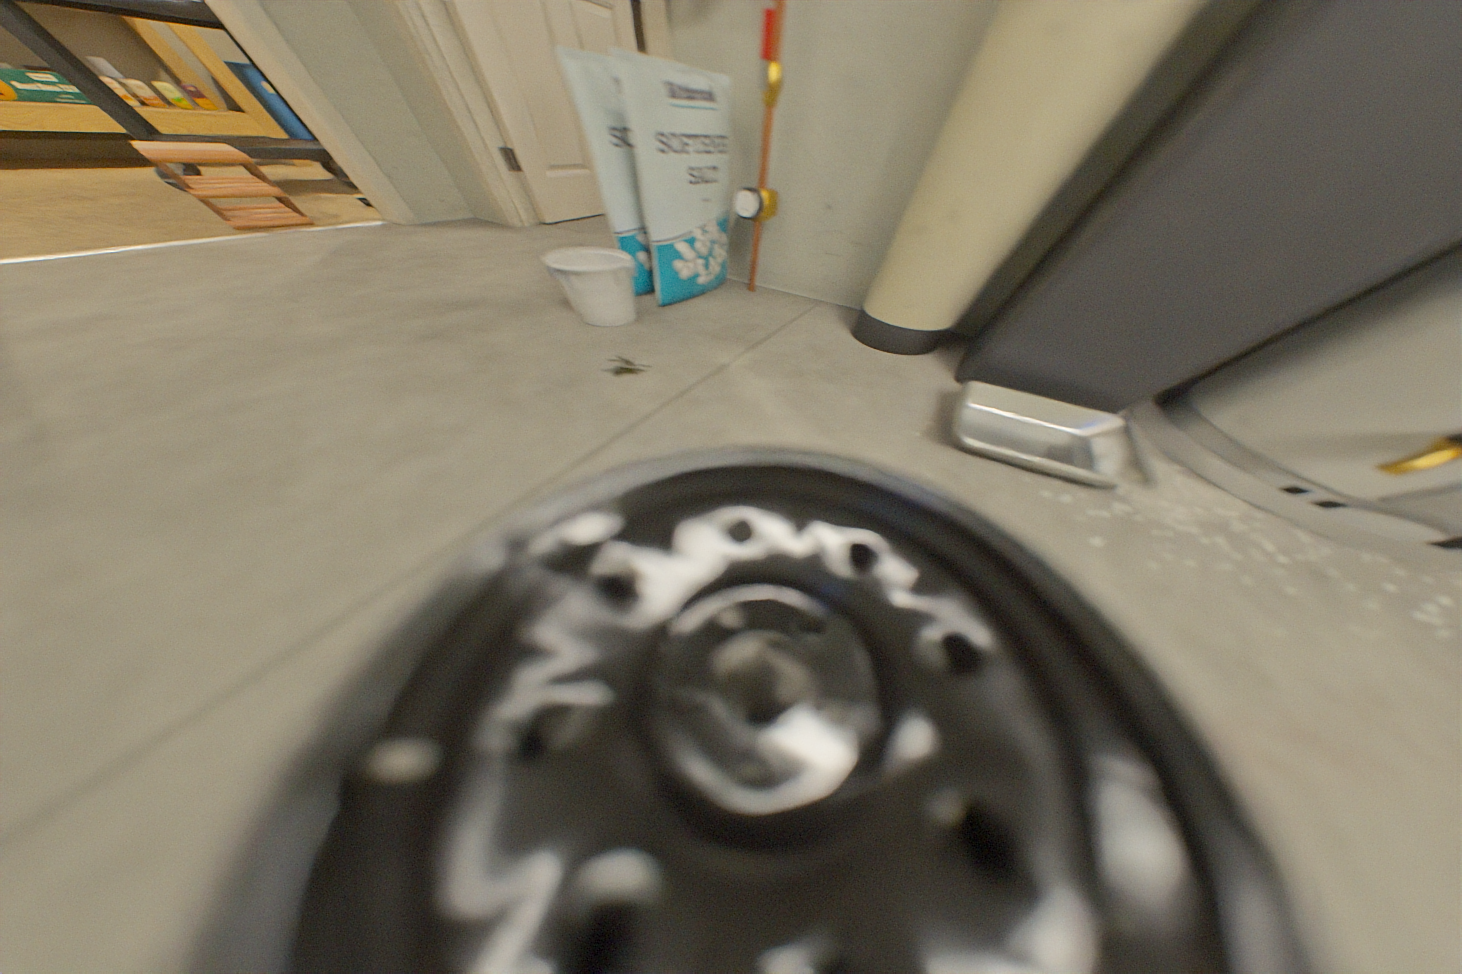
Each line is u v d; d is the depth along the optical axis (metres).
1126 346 0.587
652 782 0.202
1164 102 0.563
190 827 0.253
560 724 0.310
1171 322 0.535
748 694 0.336
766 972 0.151
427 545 0.423
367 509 0.453
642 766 0.206
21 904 0.225
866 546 0.412
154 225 1.189
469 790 0.176
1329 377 0.513
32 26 1.309
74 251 0.974
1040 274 0.644
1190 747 0.177
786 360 0.824
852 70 0.689
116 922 0.223
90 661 0.318
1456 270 0.445
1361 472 0.500
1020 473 0.595
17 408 0.536
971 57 0.612
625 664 0.237
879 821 0.193
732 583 0.297
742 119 0.834
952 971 0.152
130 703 0.299
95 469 0.467
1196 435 0.659
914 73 0.656
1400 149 0.346
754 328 0.940
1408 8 0.295
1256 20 0.412
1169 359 0.575
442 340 0.776
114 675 0.312
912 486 0.297
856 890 0.172
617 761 0.202
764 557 0.301
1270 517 0.562
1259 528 0.543
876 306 0.826
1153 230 0.465
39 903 0.226
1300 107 0.351
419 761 0.176
